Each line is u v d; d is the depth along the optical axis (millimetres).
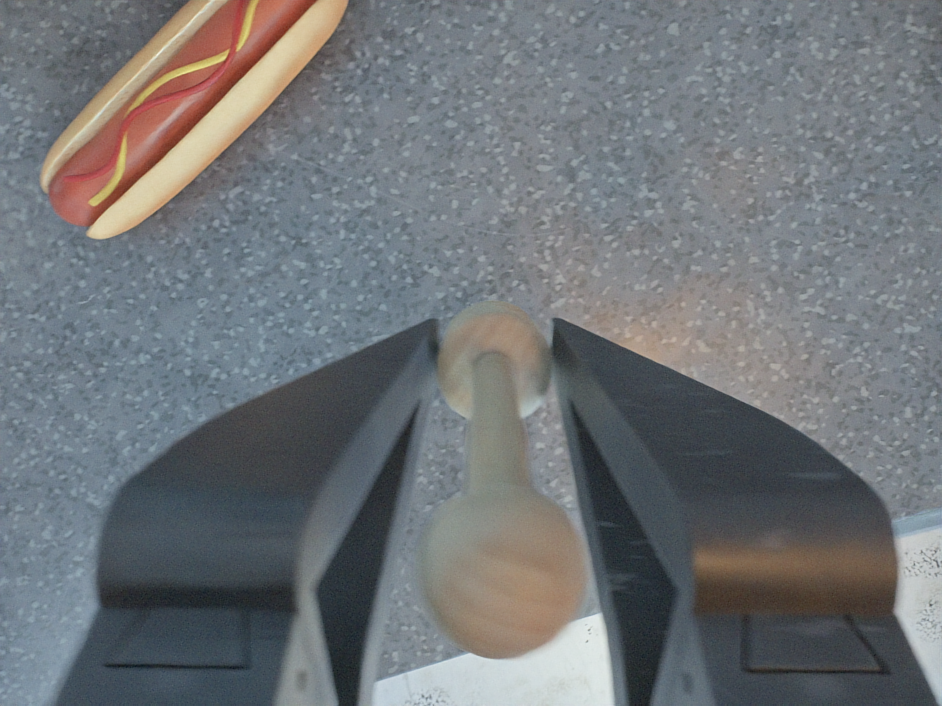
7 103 327
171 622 71
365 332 339
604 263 334
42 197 332
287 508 73
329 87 326
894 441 344
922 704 65
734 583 71
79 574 354
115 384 342
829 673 67
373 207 332
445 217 332
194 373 342
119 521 72
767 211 331
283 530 72
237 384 342
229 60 295
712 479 77
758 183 330
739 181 330
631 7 321
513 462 73
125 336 340
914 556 435
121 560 72
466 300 337
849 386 341
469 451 82
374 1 321
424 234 333
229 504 73
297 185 331
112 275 336
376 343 126
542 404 342
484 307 146
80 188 301
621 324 338
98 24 323
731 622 71
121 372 342
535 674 445
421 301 337
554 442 345
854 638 70
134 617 72
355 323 338
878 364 339
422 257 335
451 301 337
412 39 323
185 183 312
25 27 323
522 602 51
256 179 331
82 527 351
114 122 300
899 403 341
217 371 341
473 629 51
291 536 72
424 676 446
